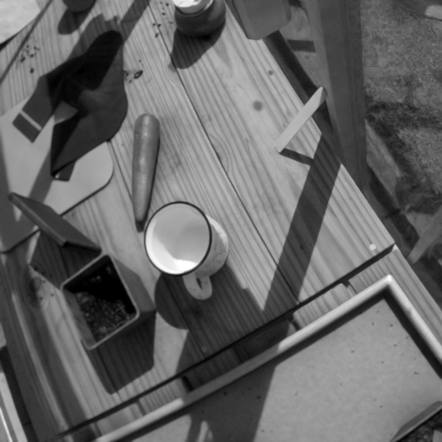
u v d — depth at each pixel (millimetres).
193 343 486
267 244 546
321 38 421
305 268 534
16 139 591
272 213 563
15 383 1042
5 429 413
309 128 616
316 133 613
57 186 561
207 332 494
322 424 444
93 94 613
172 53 668
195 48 672
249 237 549
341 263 538
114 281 477
